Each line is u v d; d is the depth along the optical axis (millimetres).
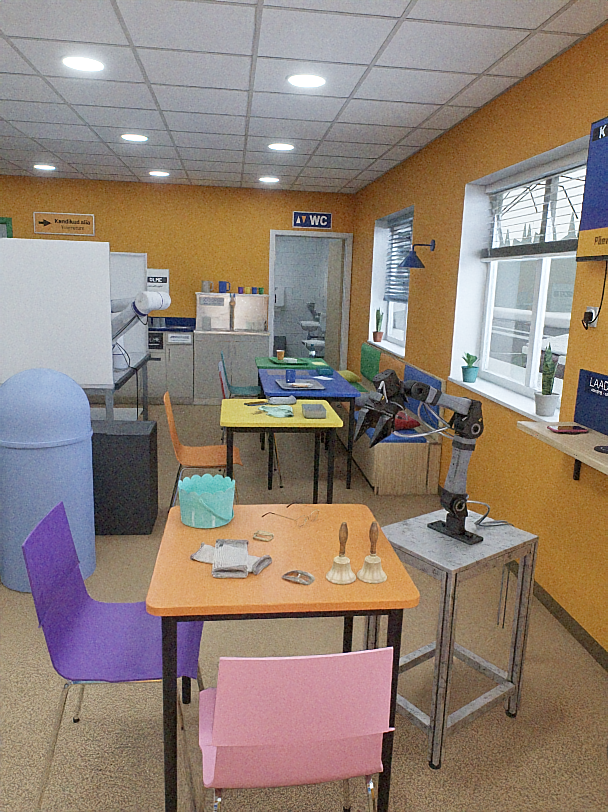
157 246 7710
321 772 1327
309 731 1271
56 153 5920
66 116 4500
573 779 1989
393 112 4091
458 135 4307
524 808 1872
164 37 2942
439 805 1872
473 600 3102
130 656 1811
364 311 7280
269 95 3810
